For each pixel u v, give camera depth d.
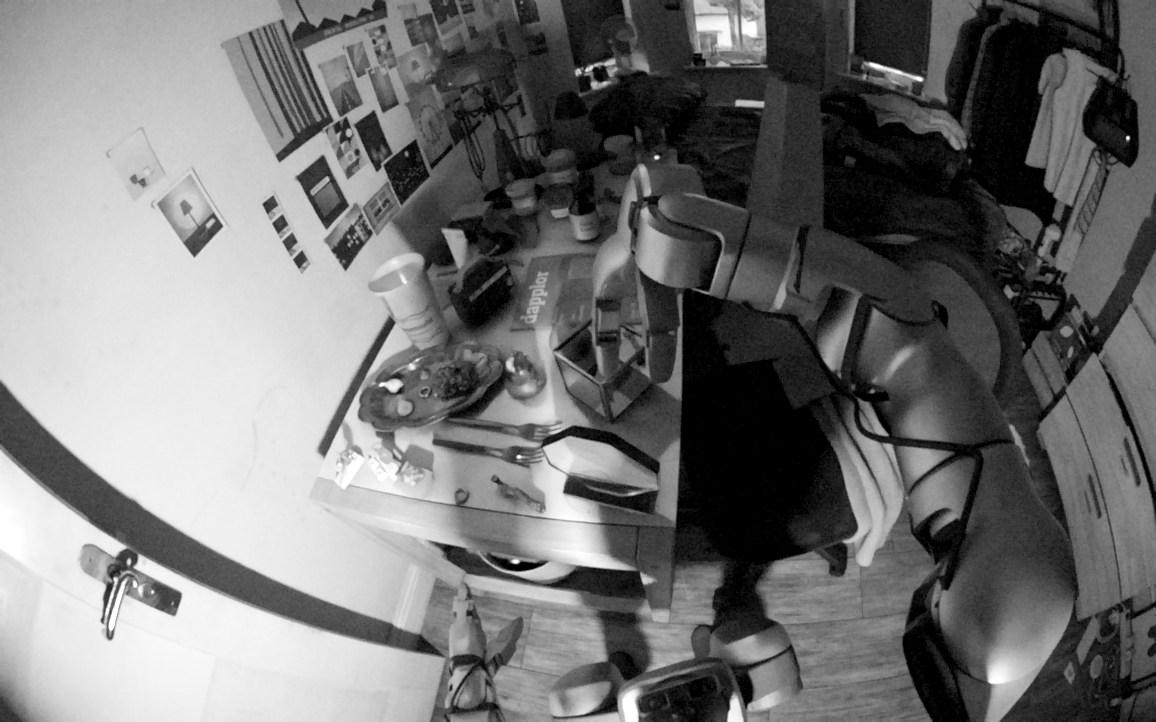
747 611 0.998
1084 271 0.948
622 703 0.359
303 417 0.786
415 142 1.123
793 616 0.954
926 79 1.704
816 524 0.682
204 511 0.523
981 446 0.131
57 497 0.211
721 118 1.909
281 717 0.459
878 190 1.291
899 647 0.791
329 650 0.624
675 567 1.131
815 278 0.213
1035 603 0.074
